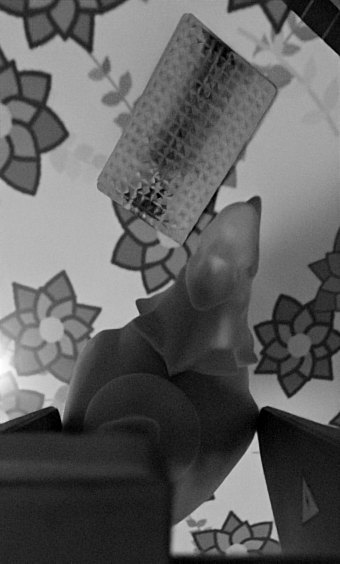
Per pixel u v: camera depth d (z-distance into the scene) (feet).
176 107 0.869
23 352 1.059
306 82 0.913
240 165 0.956
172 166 0.901
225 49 0.848
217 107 0.876
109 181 0.910
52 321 1.040
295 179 0.970
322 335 1.082
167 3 0.861
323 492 0.330
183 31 0.832
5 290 1.013
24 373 1.075
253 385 1.113
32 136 0.920
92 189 0.956
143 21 0.868
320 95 0.922
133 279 1.019
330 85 0.917
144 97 0.862
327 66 0.906
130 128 0.875
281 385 1.117
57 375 1.081
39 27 0.863
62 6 0.854
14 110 0.904
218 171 0.912
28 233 0.977
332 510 0.316
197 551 1.260
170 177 0.907
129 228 0.984
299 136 0.944
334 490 0.311
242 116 0.886
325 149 0.954
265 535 1.255
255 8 0.870
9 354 1.059
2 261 0.993
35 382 1.084
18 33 0.864
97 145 0.931
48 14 0.857
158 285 1.026
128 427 0.413
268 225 0.997
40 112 0.907
